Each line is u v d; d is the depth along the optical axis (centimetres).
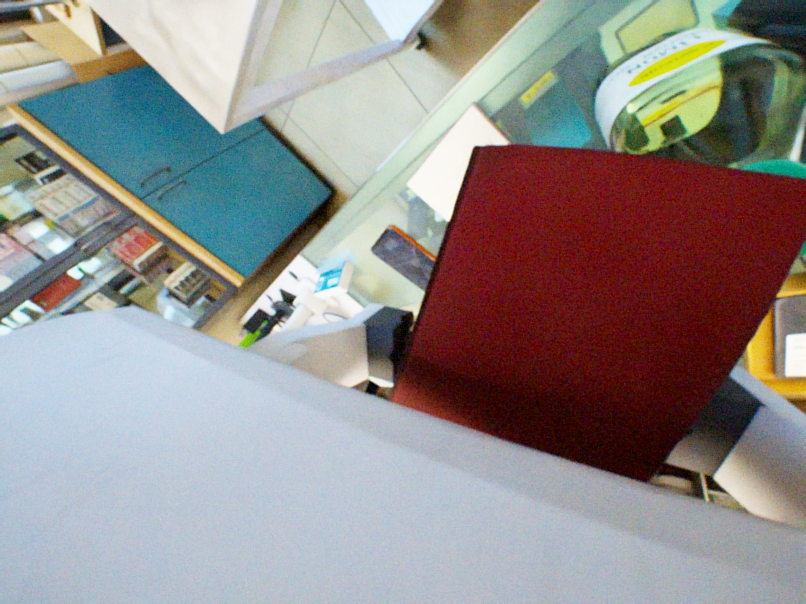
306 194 137.3
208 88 29.6
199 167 106.0
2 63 78.4
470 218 5.1
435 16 79.2
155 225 95.9
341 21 89.8
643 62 11.8
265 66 113.8
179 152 102.3
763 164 6.5
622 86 12.0
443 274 5.5
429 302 5.8
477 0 72.4
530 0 67.9
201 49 26.0
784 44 8.6
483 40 79.2
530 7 69.1
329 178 151.6
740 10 10.7
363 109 112.6
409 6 65.1
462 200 5.2
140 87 98.0
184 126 105.9
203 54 26.4
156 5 23.8
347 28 90.9
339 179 149.2
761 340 24.0
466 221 5.1
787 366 23.6
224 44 24.7
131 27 26.8
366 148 127.0
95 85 88.1
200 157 107.2
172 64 28.8
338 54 99.0
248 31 23.0
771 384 26.5
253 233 114.1
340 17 88.9
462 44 82.2
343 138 127.7
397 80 98.4
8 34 82.2
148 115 97.8
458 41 82.0
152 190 93.2
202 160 107.5
